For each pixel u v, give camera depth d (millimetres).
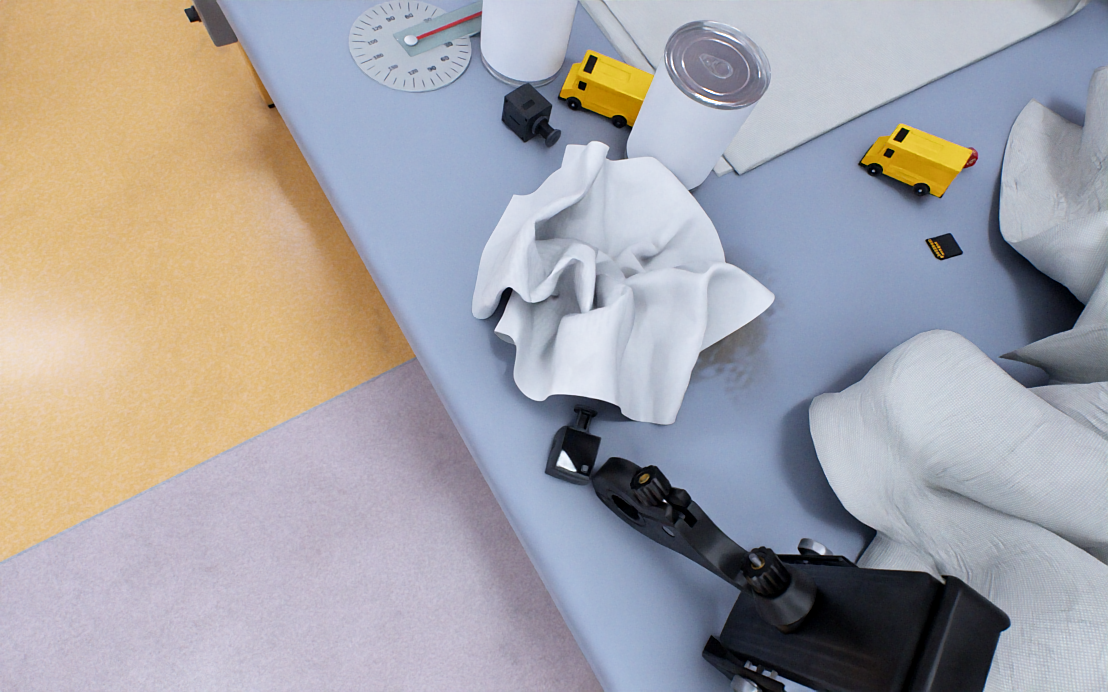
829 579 277
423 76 482
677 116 399
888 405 363
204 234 944
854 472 365
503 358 404
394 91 473
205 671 730
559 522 369
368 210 429
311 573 790
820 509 403
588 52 475
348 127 453
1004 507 349
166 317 885
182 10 1103
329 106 457
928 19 627
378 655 768
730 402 421
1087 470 310
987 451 341
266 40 471
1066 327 503
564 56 496
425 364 410
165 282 904
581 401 402
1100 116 522
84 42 1040
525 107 451
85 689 703
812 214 501
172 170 977
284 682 740
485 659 788
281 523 807
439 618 797
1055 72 638
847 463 366
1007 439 337
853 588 256
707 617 363
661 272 389
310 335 912
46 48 1022
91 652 717
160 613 744
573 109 496
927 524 376
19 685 694
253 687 732
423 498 851
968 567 352
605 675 352
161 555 768
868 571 262
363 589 794
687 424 409
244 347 888
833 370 446
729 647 323
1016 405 344
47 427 801
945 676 205
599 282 392
